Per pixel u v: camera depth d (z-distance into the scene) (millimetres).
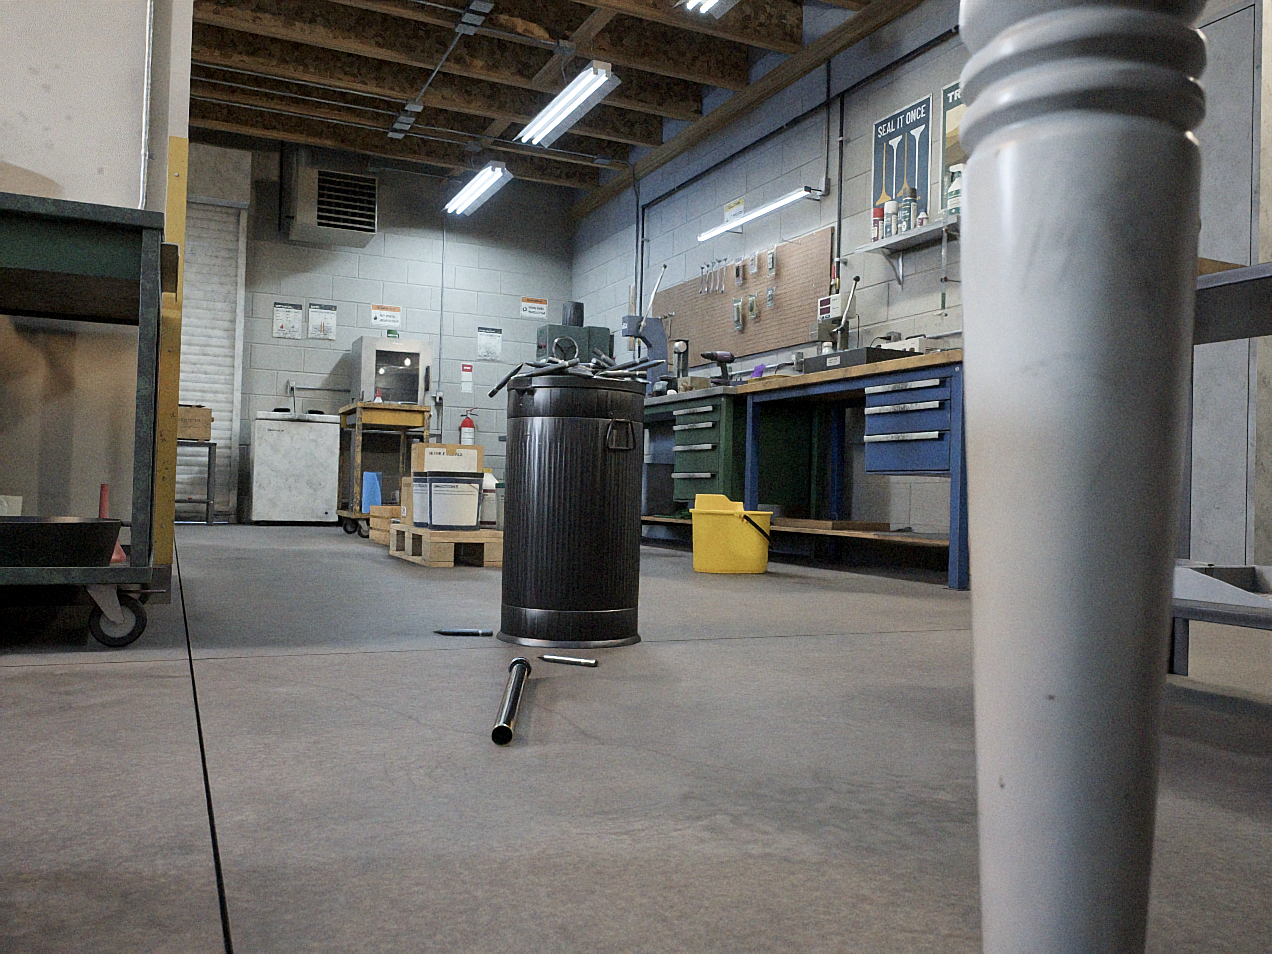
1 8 2495
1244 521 2886
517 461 2138
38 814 962
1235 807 1096
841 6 5312
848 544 5338
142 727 1311
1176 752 1335
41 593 2519
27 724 1310
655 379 6651
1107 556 364
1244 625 1401
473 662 1873
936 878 864
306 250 8231
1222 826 1029
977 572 399
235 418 7915
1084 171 363
